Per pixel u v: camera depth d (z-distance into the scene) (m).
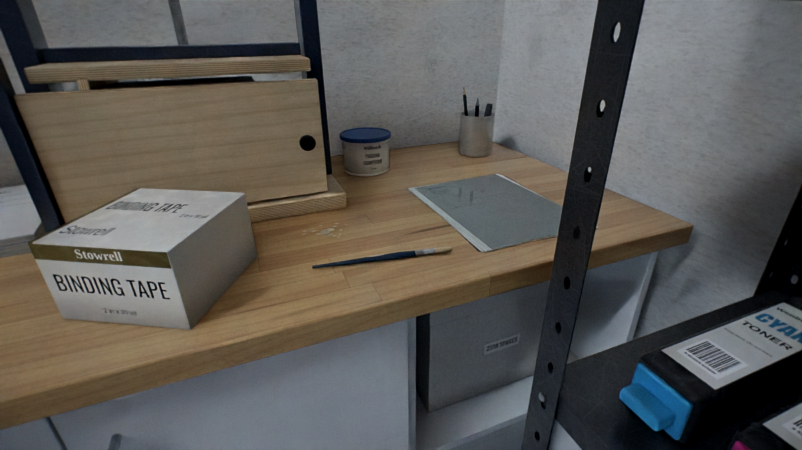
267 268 0.562
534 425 0.447
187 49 0.655
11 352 0.420
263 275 0.547
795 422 0.309
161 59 0.648
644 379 0.368
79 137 0.560
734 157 0.638
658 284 0.800
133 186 0.608
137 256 0.412
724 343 0.386
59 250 0.423
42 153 0.551
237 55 0.685
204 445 0.503
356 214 0.721
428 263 0.570
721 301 0.694
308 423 0.555
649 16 0.725
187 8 0.830
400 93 1.072
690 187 0.710
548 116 1.003
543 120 1.022
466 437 0.782
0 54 0.753
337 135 1.053
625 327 0.821
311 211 0.723
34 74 0.534
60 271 0.436
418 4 0.999
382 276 0.542
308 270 0.557
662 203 0.763
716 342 0.387
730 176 0.648
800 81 0.548
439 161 0.999
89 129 0.560
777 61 0.567
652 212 0.718
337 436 0.587
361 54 0.995
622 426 0.370
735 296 0.672
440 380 0.801
